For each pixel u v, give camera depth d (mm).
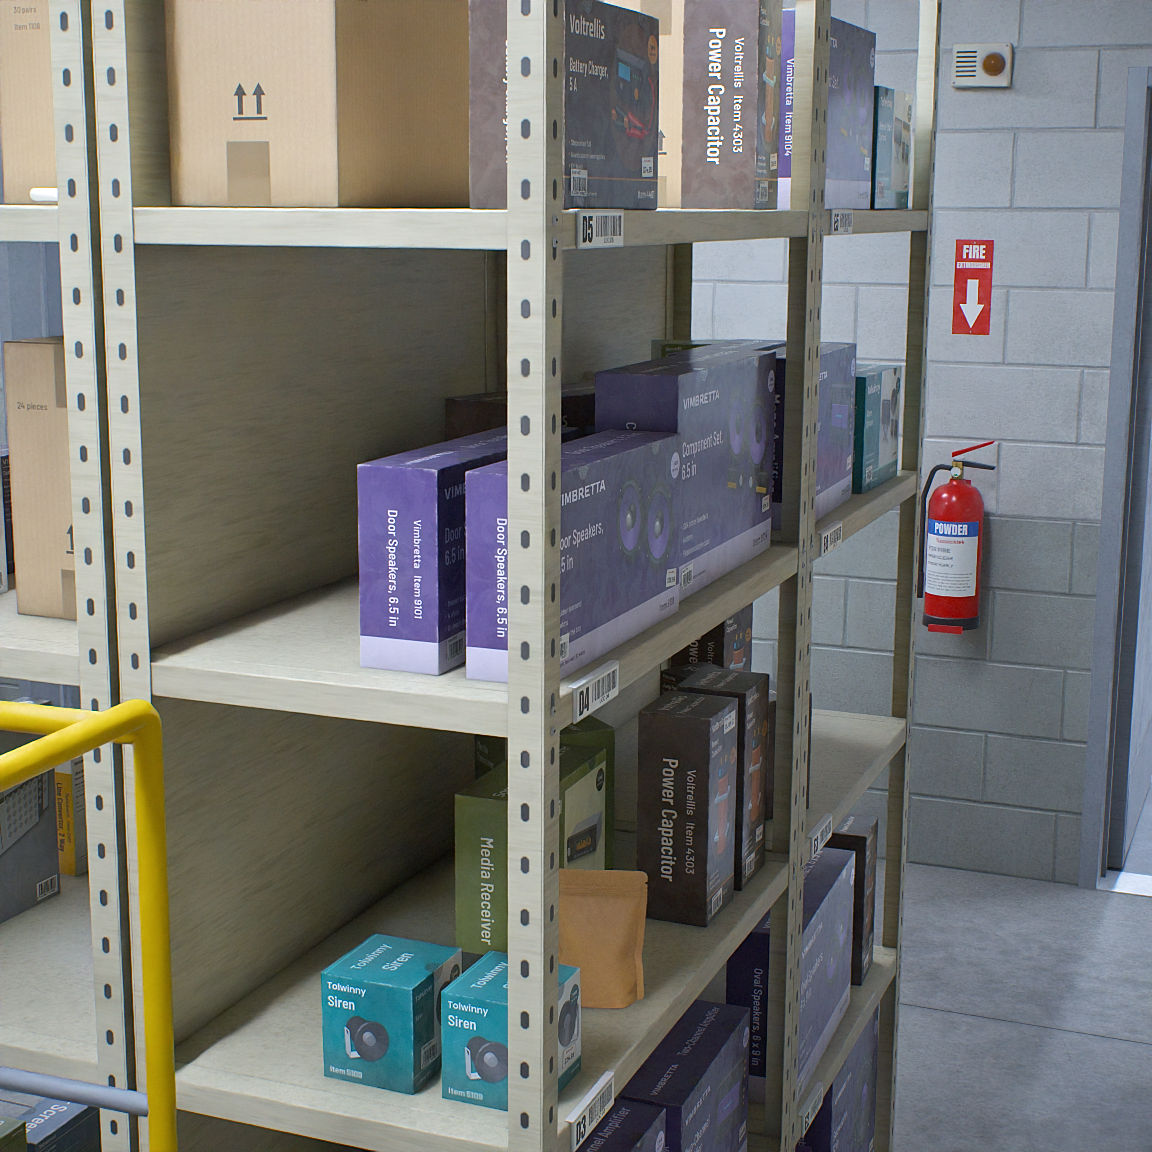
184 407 1932
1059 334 4924
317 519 2208
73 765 2478
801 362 2480
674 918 2355
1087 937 4804
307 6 1737
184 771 1985
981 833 5244
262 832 2146
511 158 1609
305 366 2154
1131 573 5122
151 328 1867
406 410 2400
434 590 1787
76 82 1758
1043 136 4851
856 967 3218
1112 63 4757
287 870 2206
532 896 1730
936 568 4993
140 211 1760
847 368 2817
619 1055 1988
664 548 2033
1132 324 4850
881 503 2942
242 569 2061
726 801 2376
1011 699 5145
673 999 2131
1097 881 5153
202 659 1862
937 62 3072
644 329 3208
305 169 1769
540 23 1578
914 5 4913
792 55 2480
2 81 2284
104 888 1916
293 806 2208
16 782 1388
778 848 2615
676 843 2336
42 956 2240
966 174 4940
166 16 1800
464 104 1981
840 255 5103
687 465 2131
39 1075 1675
